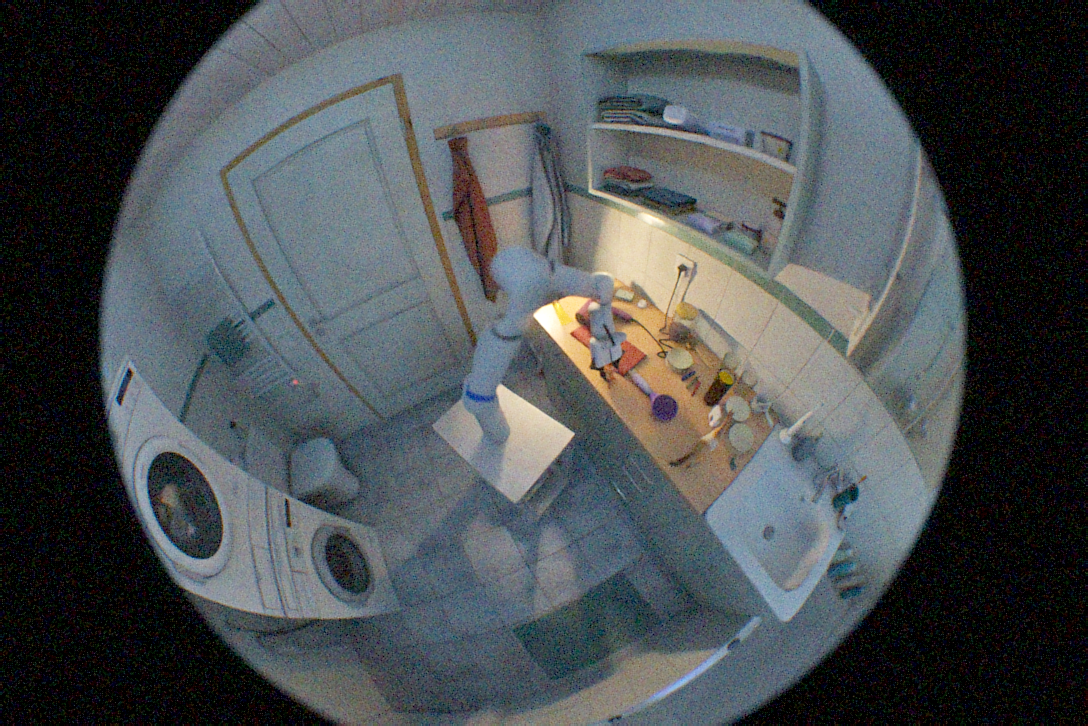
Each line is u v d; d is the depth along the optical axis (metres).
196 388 0.631
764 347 0.714
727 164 0.568
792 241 0.435
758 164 0.472
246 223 0.677
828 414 0.484
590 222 1.376
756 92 0.324
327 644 0.422
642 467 0.875
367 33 0.446
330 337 1.296
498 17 0.633
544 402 1.905
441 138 1.010
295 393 1.356
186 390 0.539
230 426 0.807
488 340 0.570
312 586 0.471
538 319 1.219
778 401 0.699
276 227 0.802
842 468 0.370
